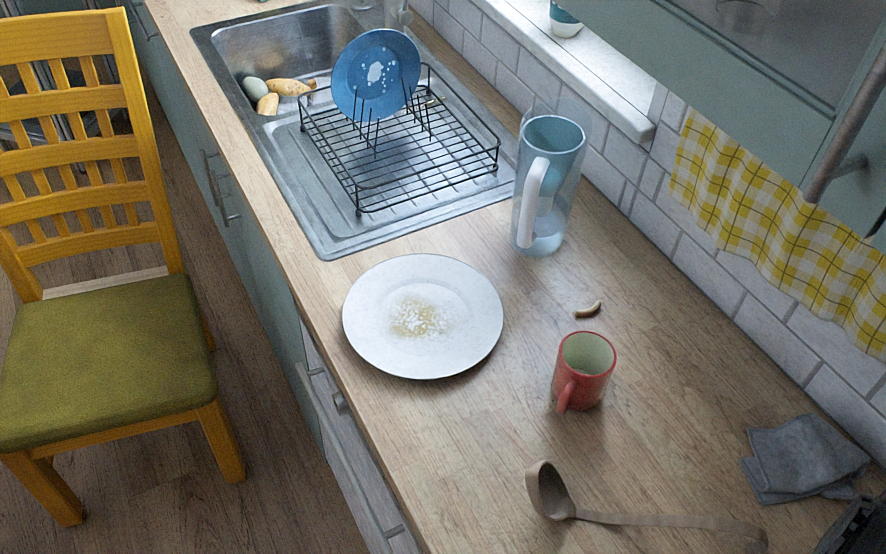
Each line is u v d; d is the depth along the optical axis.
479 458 0.993
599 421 1.035
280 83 1.846
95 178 1.701
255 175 1.400
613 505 0.948
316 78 1.869
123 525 1.848
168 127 3.003
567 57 1.309
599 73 1.274
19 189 1.659
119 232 1.786
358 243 1.273
